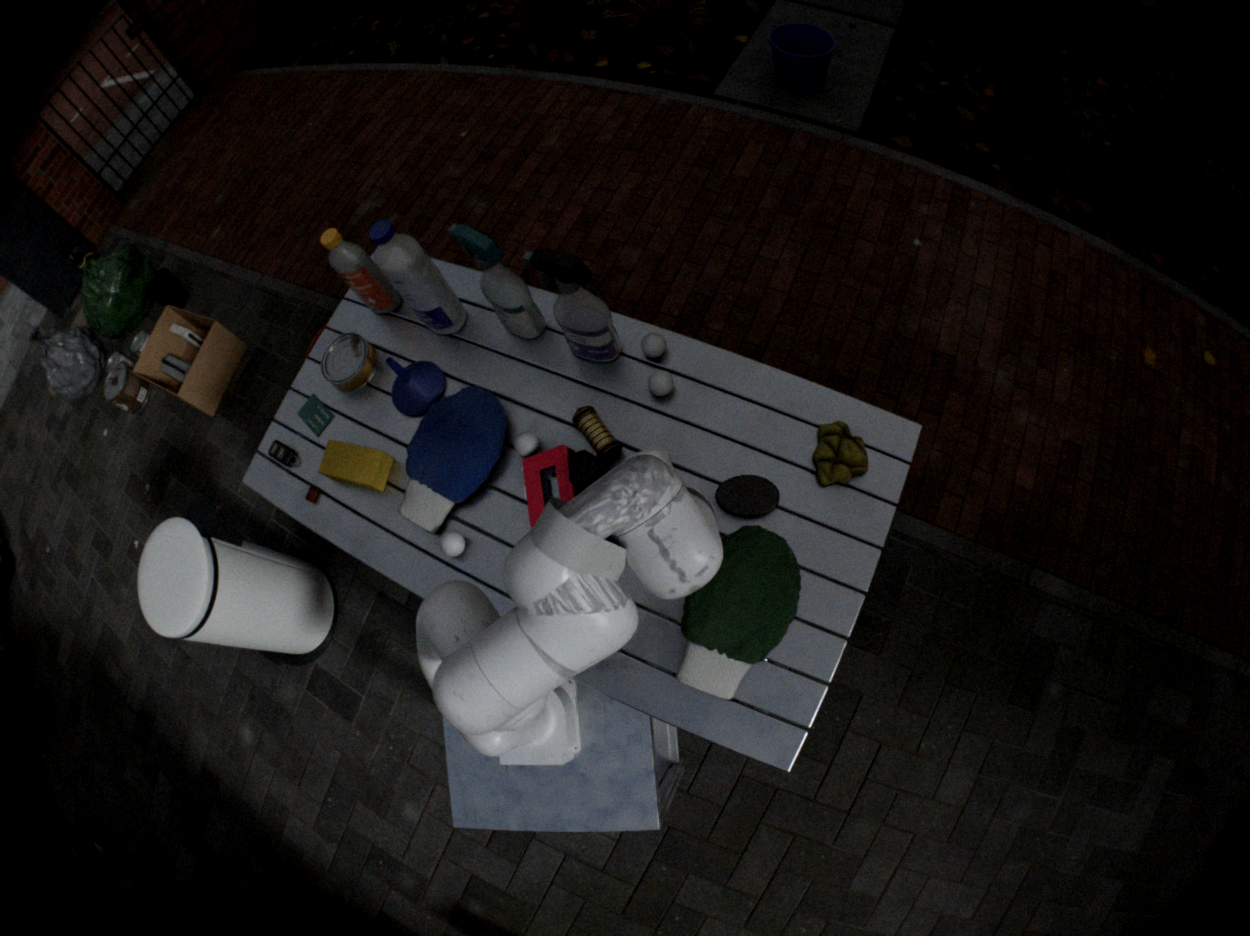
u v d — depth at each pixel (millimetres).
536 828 938
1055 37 1985
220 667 1750
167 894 984
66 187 2267
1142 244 1824
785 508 980
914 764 1440
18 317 2718
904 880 1334
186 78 2870
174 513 1964
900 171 2020
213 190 2560
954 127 2076
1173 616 1422
